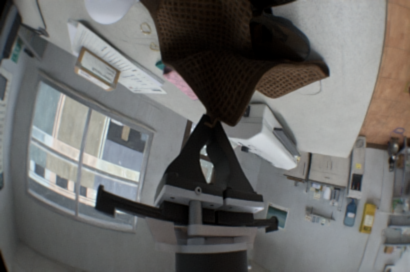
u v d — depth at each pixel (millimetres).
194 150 119
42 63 657
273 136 322
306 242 2376
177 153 2054
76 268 918
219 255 76
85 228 1127
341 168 1908
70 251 910
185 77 153
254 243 3254
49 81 789
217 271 71
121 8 87
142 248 1680
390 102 761
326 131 292
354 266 1350
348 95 155
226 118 154
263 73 120
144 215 82
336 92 167
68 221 962
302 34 86
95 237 1213
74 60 991
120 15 101
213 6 130
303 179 2399
